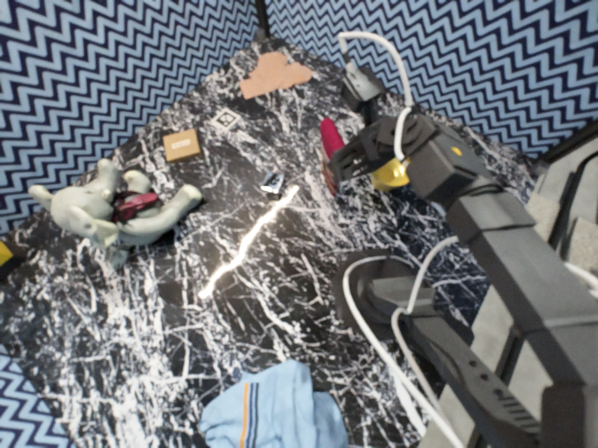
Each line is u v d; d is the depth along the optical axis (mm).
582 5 392
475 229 165
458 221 183
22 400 421
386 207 577
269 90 733
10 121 471
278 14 764
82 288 518
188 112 710
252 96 728
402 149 284
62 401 440
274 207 584
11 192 533
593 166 1627
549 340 123
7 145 486
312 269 524
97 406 436
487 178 177
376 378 444
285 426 395
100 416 430
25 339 482
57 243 559
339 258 532
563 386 114
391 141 268
